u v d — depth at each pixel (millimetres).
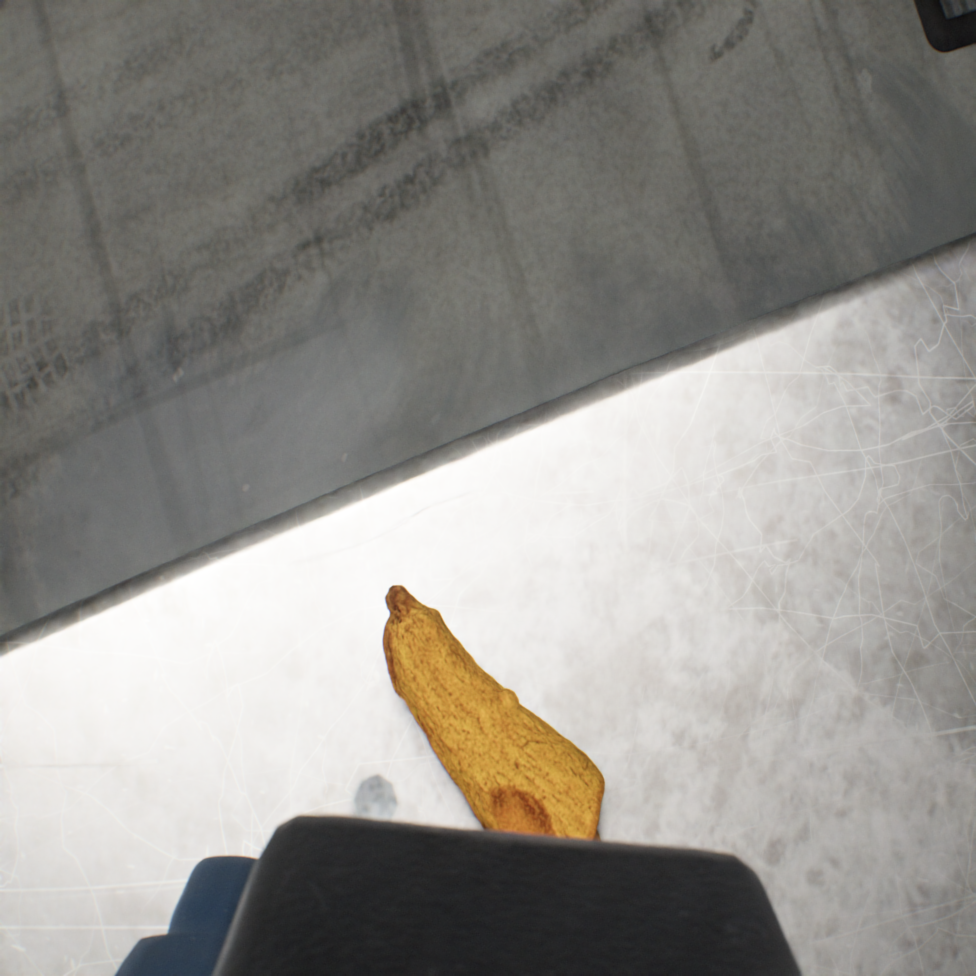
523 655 238
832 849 242
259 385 1098
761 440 247
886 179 1188
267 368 1100
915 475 250
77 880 223
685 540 244
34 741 225
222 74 1119
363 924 61
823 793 242
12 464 1064
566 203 1147
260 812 229
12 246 1081
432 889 66
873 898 242
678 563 243
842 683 245
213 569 232
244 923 61
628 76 1166
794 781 242
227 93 1118
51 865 223
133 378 1085
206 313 1098
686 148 1166
